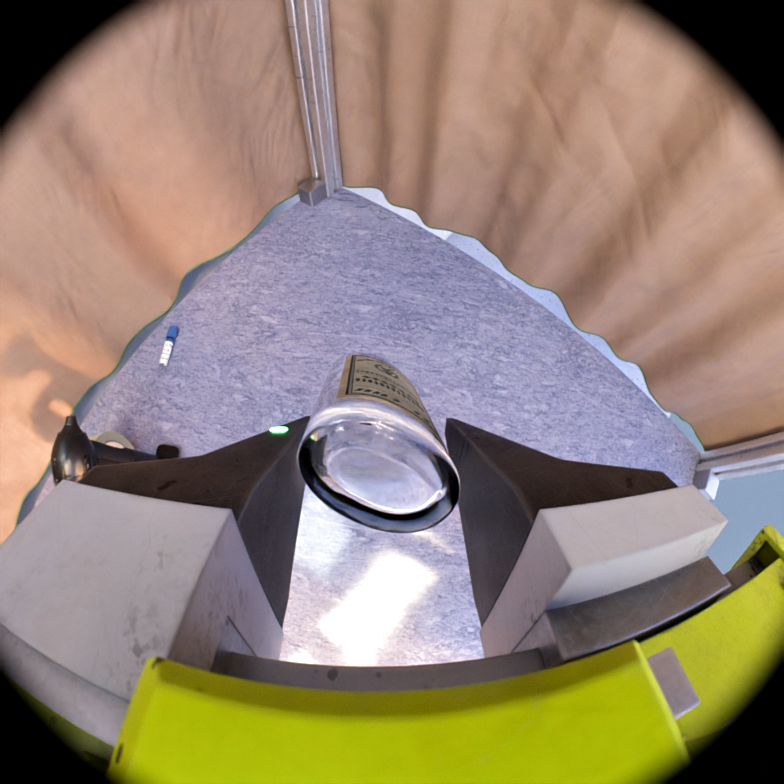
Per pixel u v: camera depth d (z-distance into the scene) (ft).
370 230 1.602
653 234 0.816
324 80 1.007
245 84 0.896
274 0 0.591
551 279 1.441
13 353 0.764
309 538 1.151
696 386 1.087
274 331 1.402
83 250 0.828
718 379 0.959
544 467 0.189
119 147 0.709
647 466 1.265
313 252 1.546
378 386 0.315
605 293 1.183
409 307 1.458
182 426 1.257
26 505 1.225
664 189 0.675
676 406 1.269
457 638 1.043
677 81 0.377
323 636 1.032
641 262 0.938
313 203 1.630
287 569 0.207
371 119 1.258
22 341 0.776
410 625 1.059
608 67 0.473
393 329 1.421
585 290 1.294
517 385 1.362
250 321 1.416
